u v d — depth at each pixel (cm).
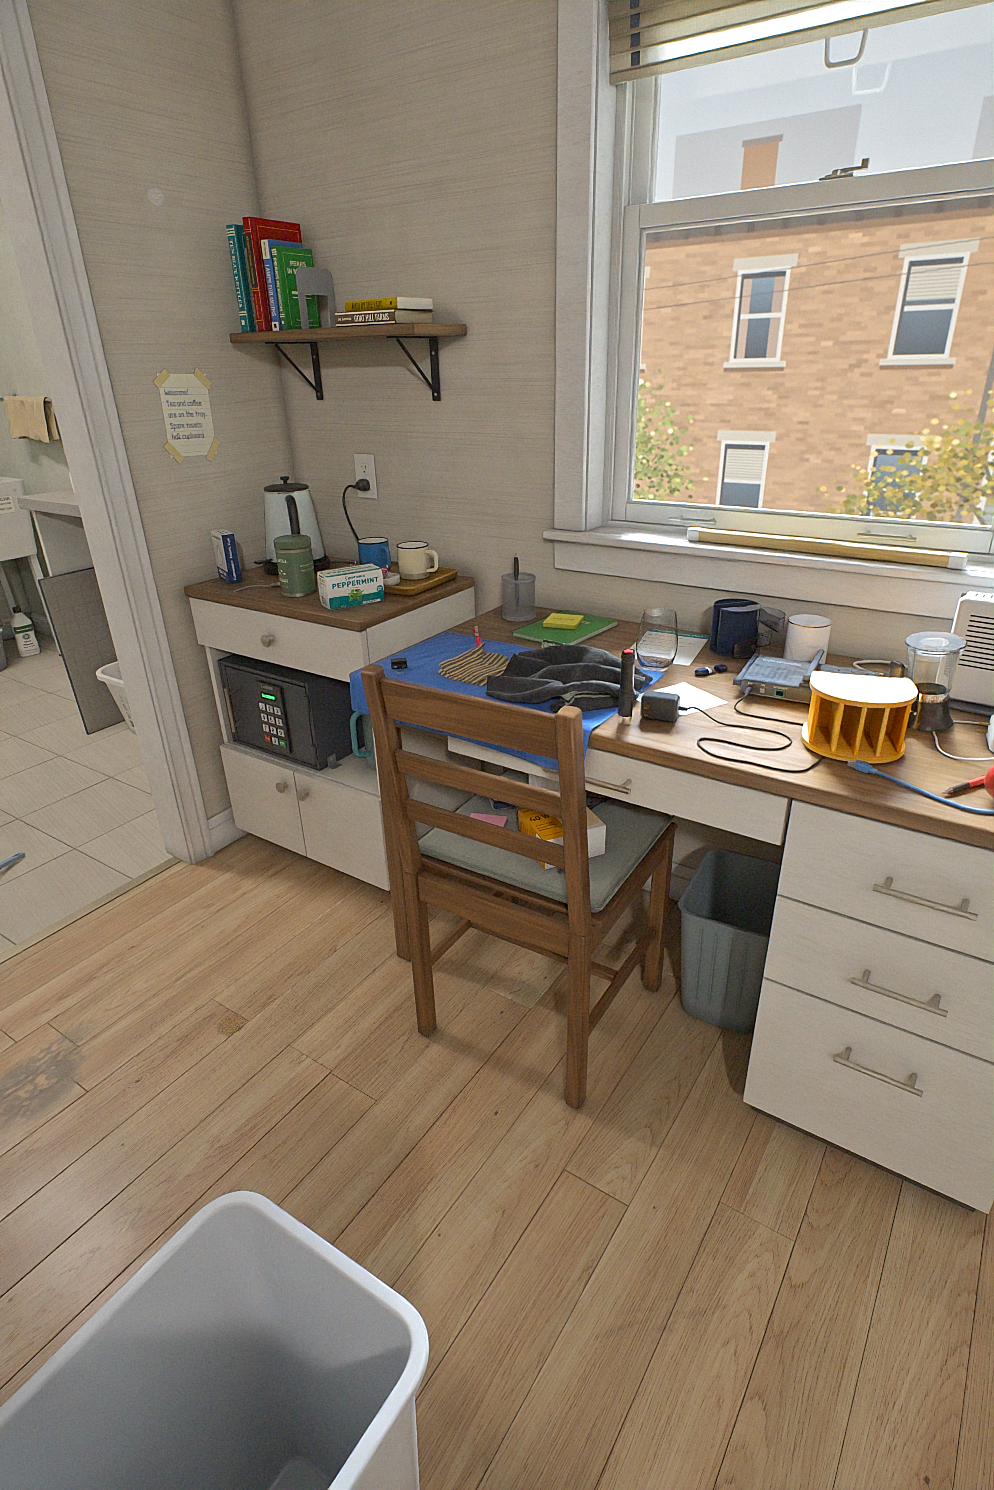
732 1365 114.0
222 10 182.4
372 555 205.4
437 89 165.1
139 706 213.2
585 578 190.1
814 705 120.8
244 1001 181.5
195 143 184.3
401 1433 74.1
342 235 191.1
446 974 187.9
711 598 174.5
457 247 176.0
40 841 245.3
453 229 174.9
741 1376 112.8
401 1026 173.5
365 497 218.5
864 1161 141.8
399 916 186.7
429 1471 104.0
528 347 175.7
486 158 165.0
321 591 183.1
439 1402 110.9
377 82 171.7
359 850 207.1
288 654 192.3
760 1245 129.2
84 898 218.3
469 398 188.9
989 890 105.2
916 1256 127.0
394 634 184.8
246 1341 93.2
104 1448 78.0
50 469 372.1
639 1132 148.5
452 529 206.5
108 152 169.3
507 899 193.5
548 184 160.1
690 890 168.1
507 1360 115.3
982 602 128.8
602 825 145.2
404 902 183.9
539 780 156.4
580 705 139.9
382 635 181.4
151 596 199.9
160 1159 145.9
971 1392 110.4
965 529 150.7
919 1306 120.4
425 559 200.7
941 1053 118.3
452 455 197.7
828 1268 125.7
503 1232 132.2
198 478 205.0
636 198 162.9
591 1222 133.4
